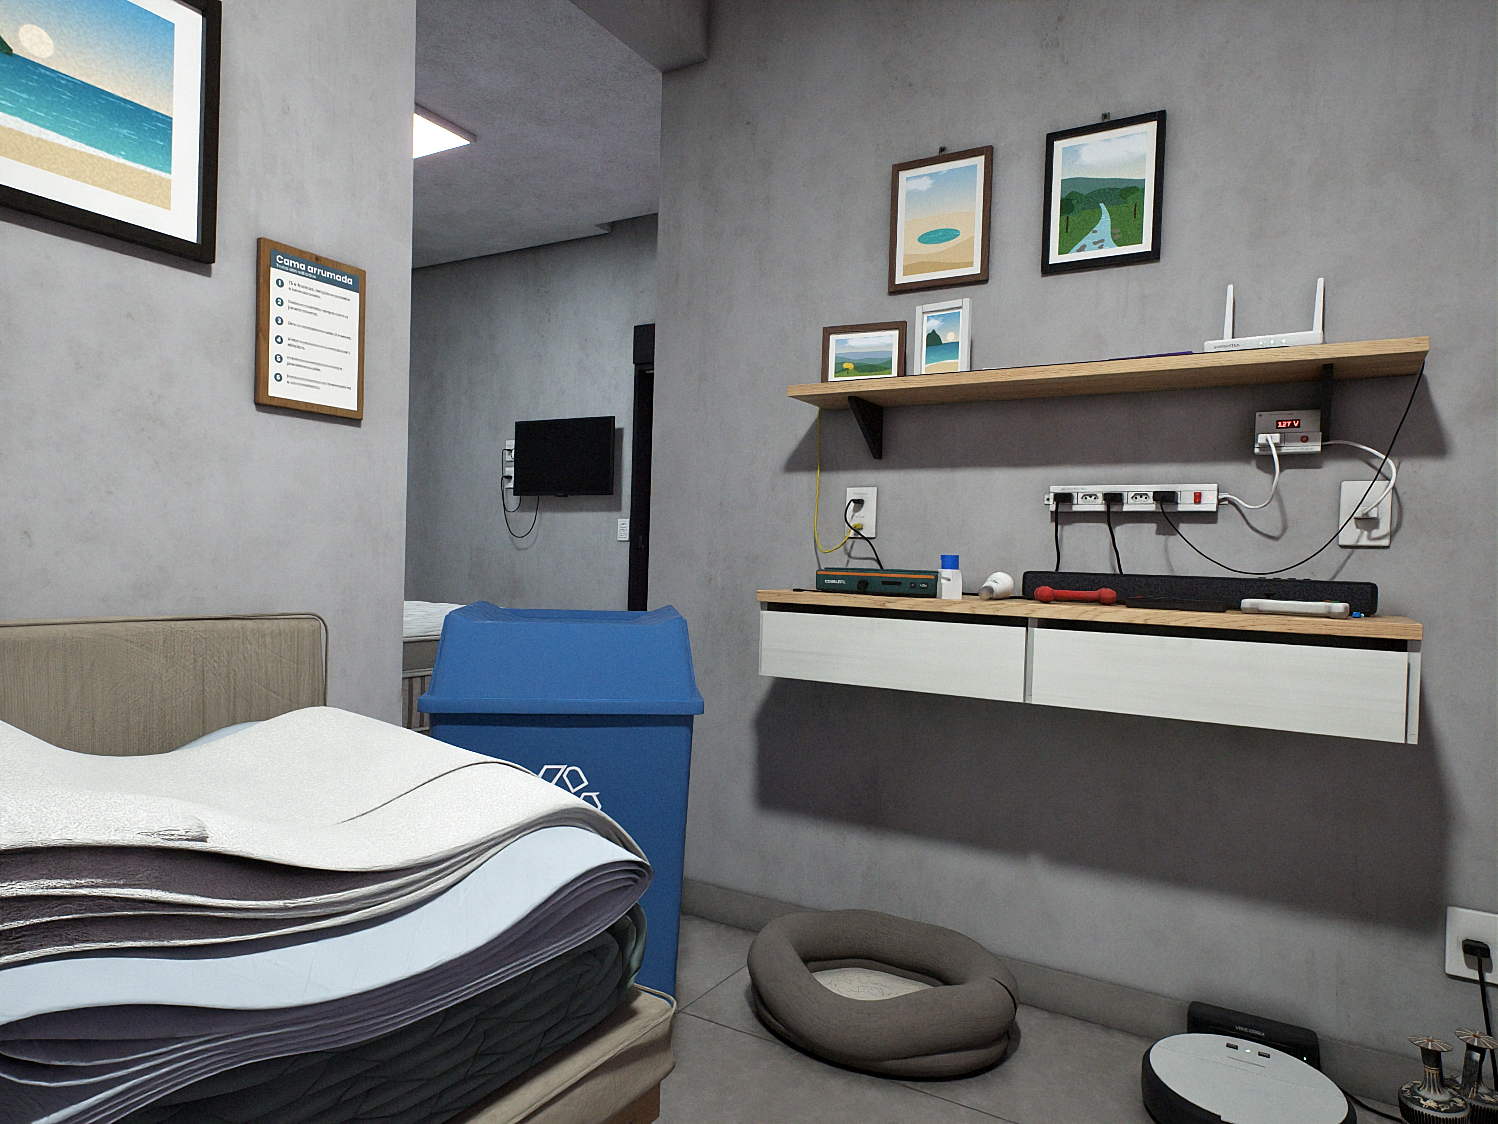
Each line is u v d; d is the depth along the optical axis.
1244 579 1.780
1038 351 2.111
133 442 1.357
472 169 4.440
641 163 4.305
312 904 0.792
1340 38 1.828
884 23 2.300
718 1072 1.796
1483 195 1.717
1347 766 1.818
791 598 2.053
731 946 2.372
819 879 2.385
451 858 0.922
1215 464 1.932
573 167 4.376
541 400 5.529
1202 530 1.943
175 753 1.124
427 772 1.074
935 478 2.232
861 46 2.330
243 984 0.704
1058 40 2.092
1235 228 1.915
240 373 1.486
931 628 1.892
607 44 3.315
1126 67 2.021
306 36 1.564
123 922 0.695
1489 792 1.711
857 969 2.148
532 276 5.565
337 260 1.624
